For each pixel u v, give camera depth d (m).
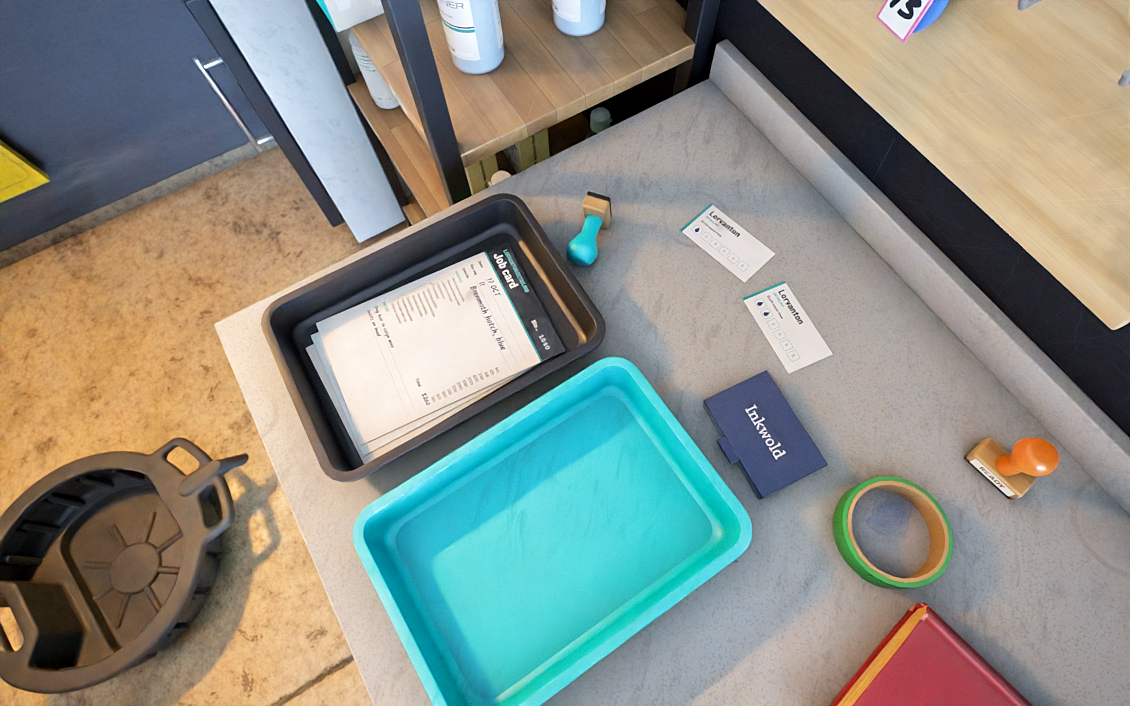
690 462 0.539
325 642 1.327
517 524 0.545
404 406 0.586
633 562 0.531
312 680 1.302
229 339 0.626
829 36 0.564
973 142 0.492
